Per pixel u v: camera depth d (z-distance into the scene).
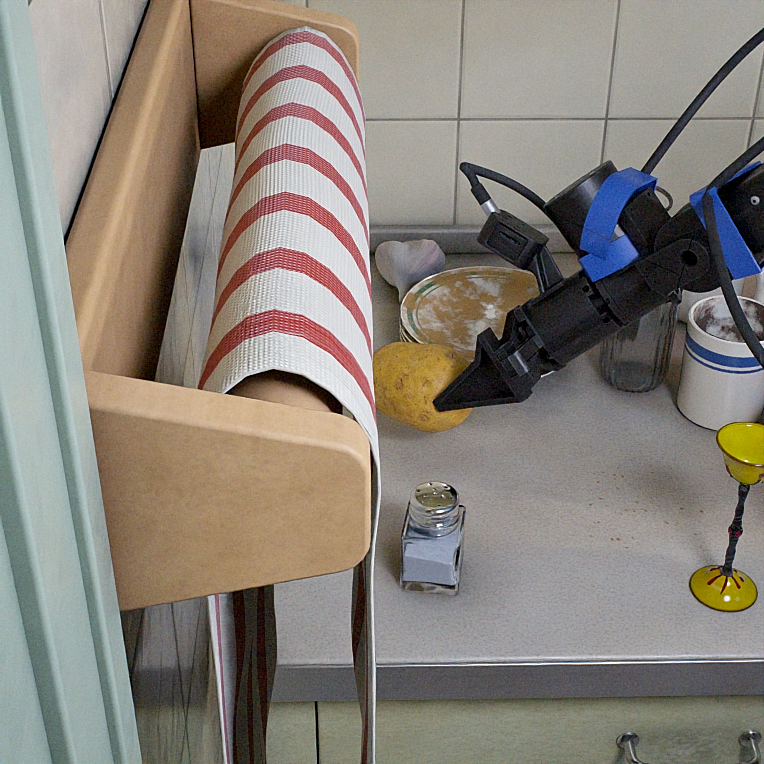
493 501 1.088
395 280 1.331
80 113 0.444
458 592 1.001
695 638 0.964
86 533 0.344
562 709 1.011
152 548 0.381
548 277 1.047
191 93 0.622
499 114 1.341
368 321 0.465
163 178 0.526
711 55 1.311
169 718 0.645
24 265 0.293
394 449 1.143
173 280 0.553
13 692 0.304
